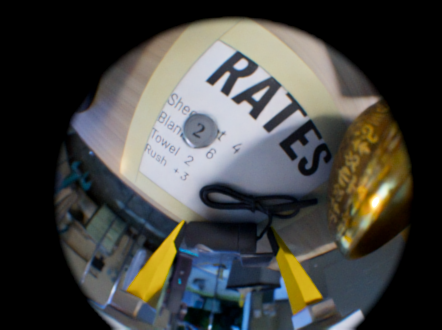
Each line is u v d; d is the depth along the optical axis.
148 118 0.065
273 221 0.121
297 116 0.060
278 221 0.121
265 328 3.142
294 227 0.129
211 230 0.111
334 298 0.102
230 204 0.108
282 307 4.354
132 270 0.704
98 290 1.003
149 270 0.056
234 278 1.859
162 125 0.071
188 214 0.128
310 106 0.053
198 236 0.110
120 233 1.836
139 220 1.960
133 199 1.574
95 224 1.414
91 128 0.063
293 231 0.134
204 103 0.061
